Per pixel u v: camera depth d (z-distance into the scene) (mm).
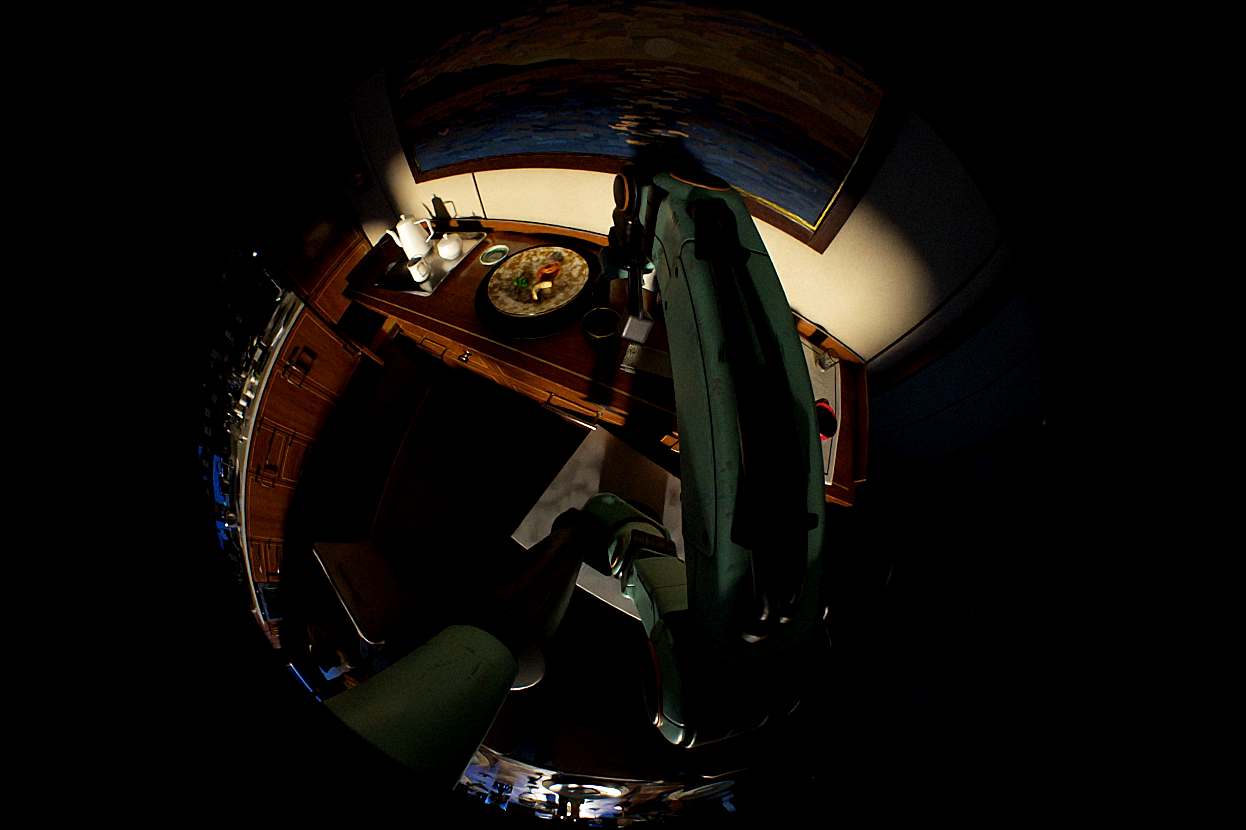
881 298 393
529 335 566
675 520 619
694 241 78
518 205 612
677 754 333
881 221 237
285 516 566
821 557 53
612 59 135
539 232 686
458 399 1410
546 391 662
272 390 494
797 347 70
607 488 637
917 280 268
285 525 542
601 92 227
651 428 547
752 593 50
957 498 613
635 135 327
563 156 402
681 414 95
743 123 221
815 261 443
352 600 344
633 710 806
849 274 410
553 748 297
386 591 551
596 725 491
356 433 1255
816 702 637
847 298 469
